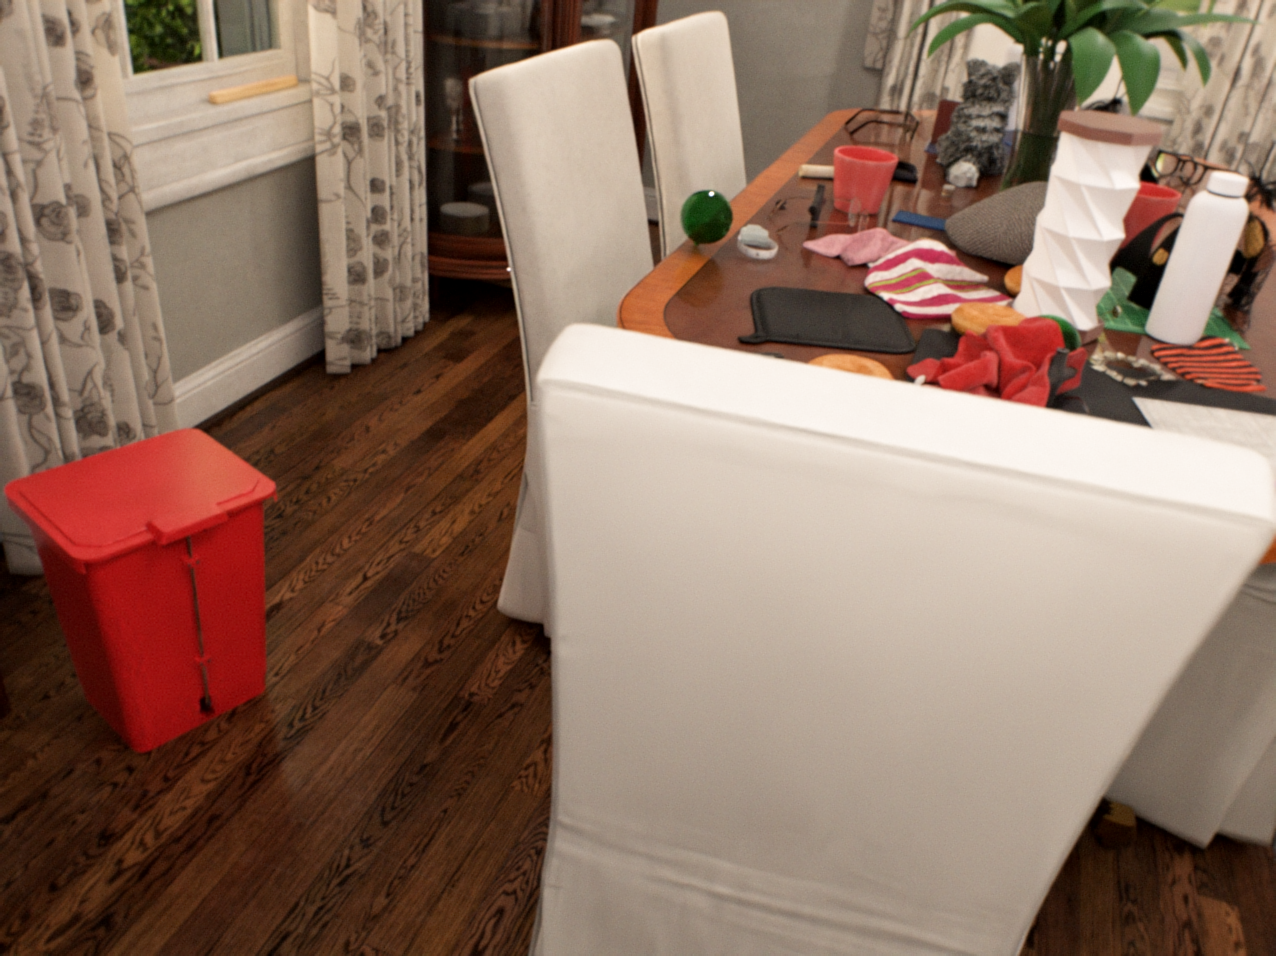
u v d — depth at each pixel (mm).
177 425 2237
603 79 1823
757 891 1037
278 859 1503
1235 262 1623
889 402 680
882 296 1476
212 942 1383
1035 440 659
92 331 1939
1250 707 1550
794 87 3876
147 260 2045
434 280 3284
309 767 1655
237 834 1534
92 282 1957
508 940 1426
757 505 713
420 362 2959
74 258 1852
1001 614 722
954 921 990
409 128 2816
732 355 711
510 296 3453
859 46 3741
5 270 1753
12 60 1679
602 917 1116
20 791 1564
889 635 764
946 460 655
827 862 987
